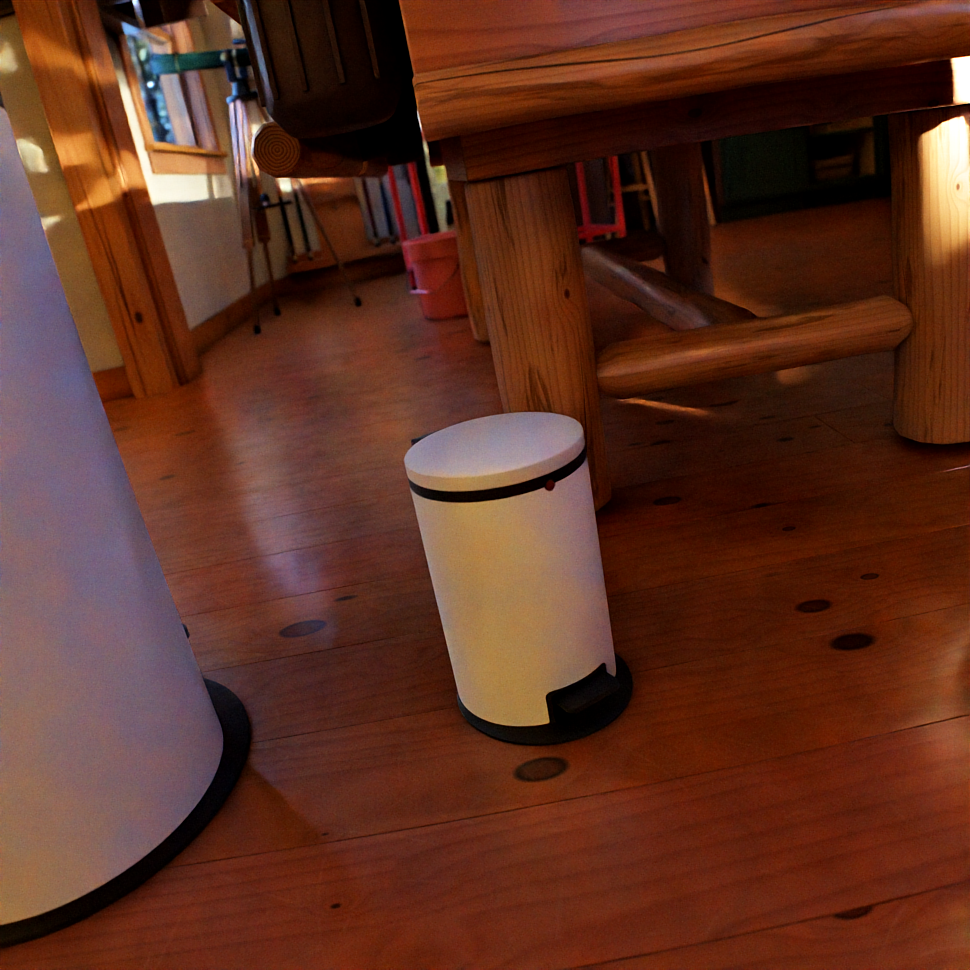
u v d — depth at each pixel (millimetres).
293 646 1030
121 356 2820
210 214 4005
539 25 706
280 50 717
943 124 1033
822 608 895
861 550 994
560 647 760
